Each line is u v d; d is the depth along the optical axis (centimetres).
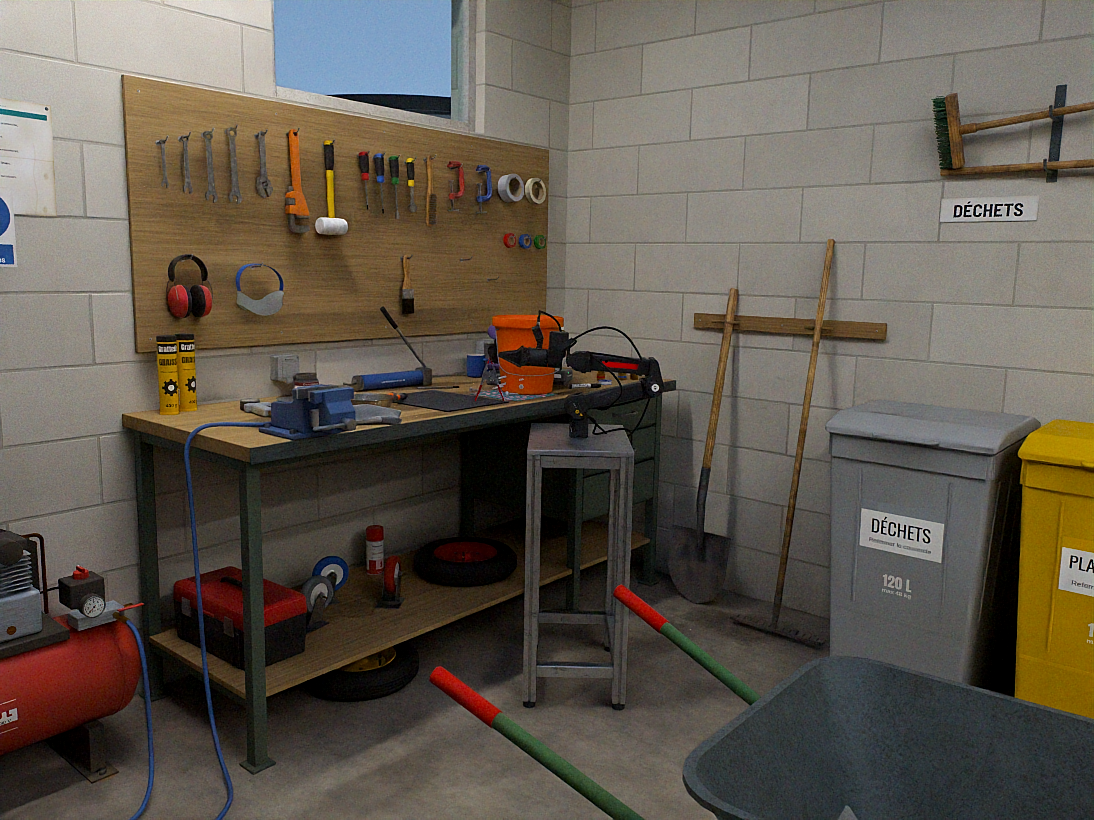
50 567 254.0
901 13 308.6
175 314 266.5
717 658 311.8
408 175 331.0
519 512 411.1
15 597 220.8
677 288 378.2
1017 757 151.2
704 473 356.1
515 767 241.7
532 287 397.1
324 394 224.1
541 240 394.2
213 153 275.2
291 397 241.5
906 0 307.1
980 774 153.7
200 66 271.1
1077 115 278.0
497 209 374.3
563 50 398.3
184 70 267.5
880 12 313.1
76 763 238.8
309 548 322.3
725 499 373.4
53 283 246.1
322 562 298.7
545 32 387.9
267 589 263.8
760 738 148.4
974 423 259.8
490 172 362.9
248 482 226.2
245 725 260.8
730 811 121.9
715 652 316.7
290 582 317.7
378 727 261.1
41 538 231.8
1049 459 234.3
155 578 271.2
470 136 357.7
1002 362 298.9
